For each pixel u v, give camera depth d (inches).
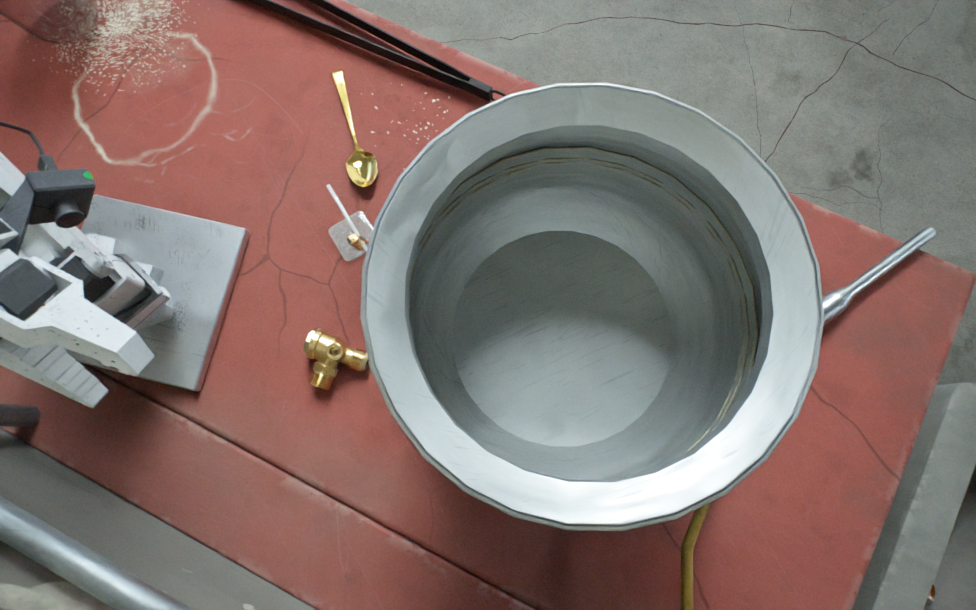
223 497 23.87
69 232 19.38
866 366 23.72
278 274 25.43
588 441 18.94
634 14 59.52
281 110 26.79
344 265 25.37
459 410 18.79
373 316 13.64
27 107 27.36
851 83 57.25
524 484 13.00
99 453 24.39
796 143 56.41
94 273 19.68
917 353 23.73
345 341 24.79
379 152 26.23
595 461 18.34
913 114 56.43
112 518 22.01
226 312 25.22
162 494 23.99
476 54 59.47
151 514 23.92
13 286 13.82
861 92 57.04
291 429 24.23
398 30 27.26
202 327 24.57
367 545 23.31
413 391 13.44
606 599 22.60
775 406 12.98
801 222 13.69
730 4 59.27
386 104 26.62
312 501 23.69
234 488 23.91
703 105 57.48
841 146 56.17
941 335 23.81
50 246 19.89
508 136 14.54
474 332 19.71
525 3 60.25
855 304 24.17
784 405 12.92
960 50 57.38
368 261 13.98
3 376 25.14
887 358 23.74
